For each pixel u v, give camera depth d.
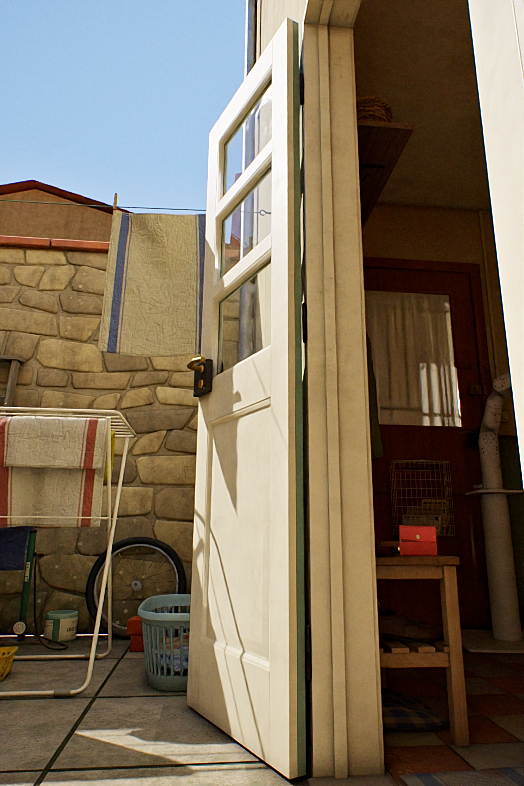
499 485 2.723
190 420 3.032
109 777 1.144
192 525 2.880
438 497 3.080
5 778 1.136
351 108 1.593
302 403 1.430
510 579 2.590
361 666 1.207
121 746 1.308
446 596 1.404
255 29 3.585
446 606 1.399
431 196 3.451
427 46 2.385
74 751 1.276
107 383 3.021
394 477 3.069
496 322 3.396
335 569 1.241
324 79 1.592
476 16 0.389
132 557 2.815
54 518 1.983
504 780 1.127
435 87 2.604
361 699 1.189
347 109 1.590
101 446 2.015
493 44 0.347
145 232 2.095
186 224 2.114
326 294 1.415
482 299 3.409
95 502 2.006
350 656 1.209
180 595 2.276
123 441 2.951
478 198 3.469
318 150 1.542
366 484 1.313
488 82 0.363
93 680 1.877
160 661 1.764
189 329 2.016
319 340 1.394
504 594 2.574
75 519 1.979
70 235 9.243
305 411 1.381
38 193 9.374
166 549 2.782
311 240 1.466
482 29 0.373
